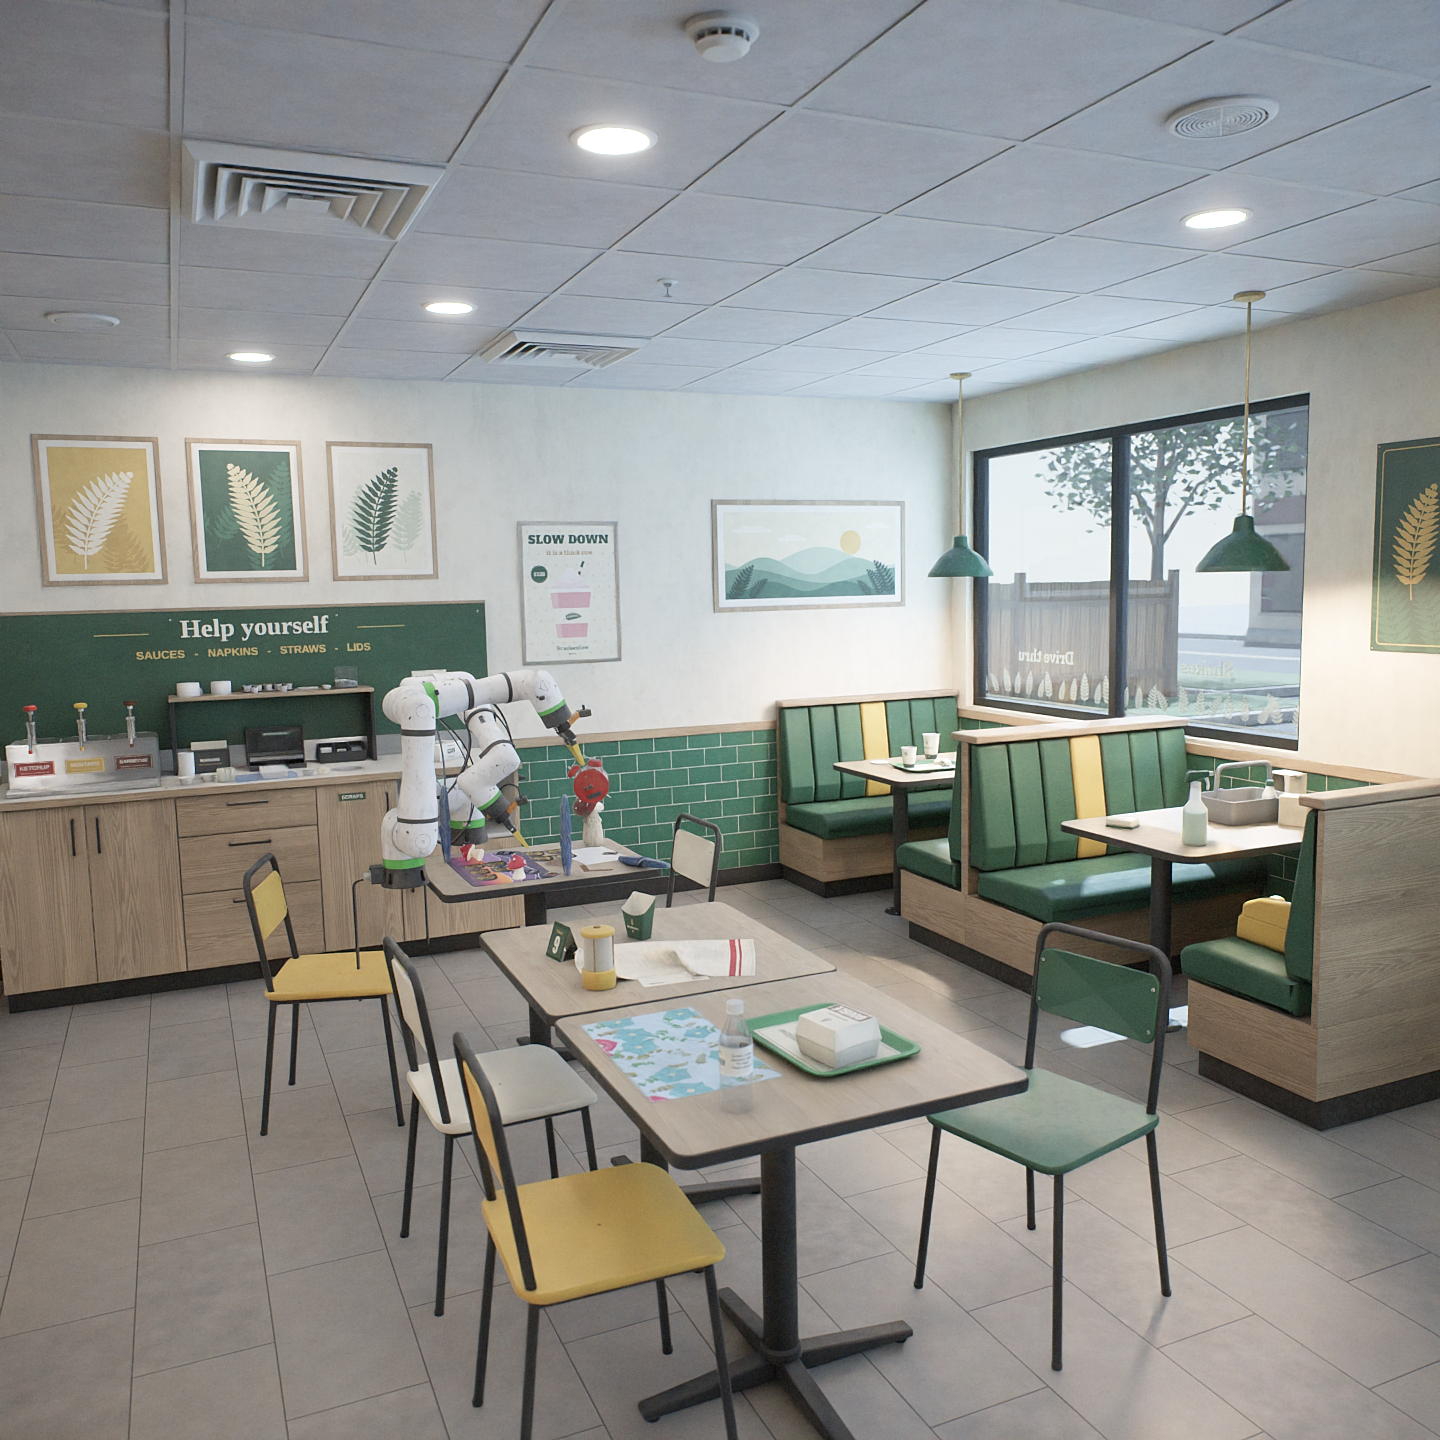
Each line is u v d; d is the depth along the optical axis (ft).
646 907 11.254
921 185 10.513
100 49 7.540
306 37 7.414
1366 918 12.456
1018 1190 11.428
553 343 16.636
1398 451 15.391
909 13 7.289
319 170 9.456
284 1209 11.368
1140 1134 9.276
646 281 13.677
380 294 14.018
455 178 10.073
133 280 13.150
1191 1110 13.038
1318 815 12.135
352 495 19.644
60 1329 9.588
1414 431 15.197
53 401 17.850
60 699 18.191
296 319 15.228
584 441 21.115
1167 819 16.034
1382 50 7.957
